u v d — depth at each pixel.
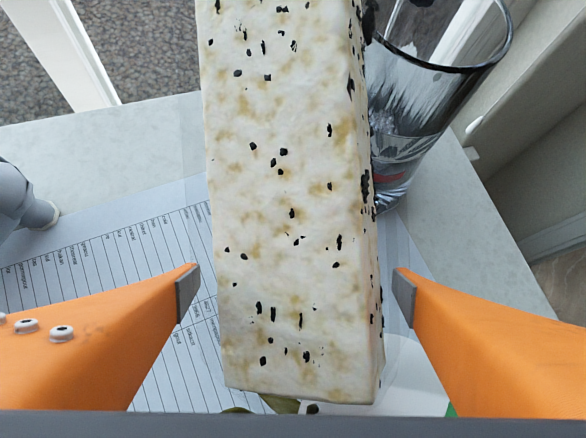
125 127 0.267
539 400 0.052
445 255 0.261
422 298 0.099
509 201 0.949
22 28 0.304
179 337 0.219
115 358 0.070
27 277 0.220
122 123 0.268
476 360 0.069
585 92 0.662
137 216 0.243
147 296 0.088
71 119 0.264
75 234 0.233
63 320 0.070
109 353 0.068
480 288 0.255
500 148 0.790
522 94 0.580
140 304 0.083
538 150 0.830
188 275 0.113
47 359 0.056
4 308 0.213
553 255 0.866
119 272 0.228
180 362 0.214
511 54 0.547
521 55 0.533
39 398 0.050
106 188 0.248
